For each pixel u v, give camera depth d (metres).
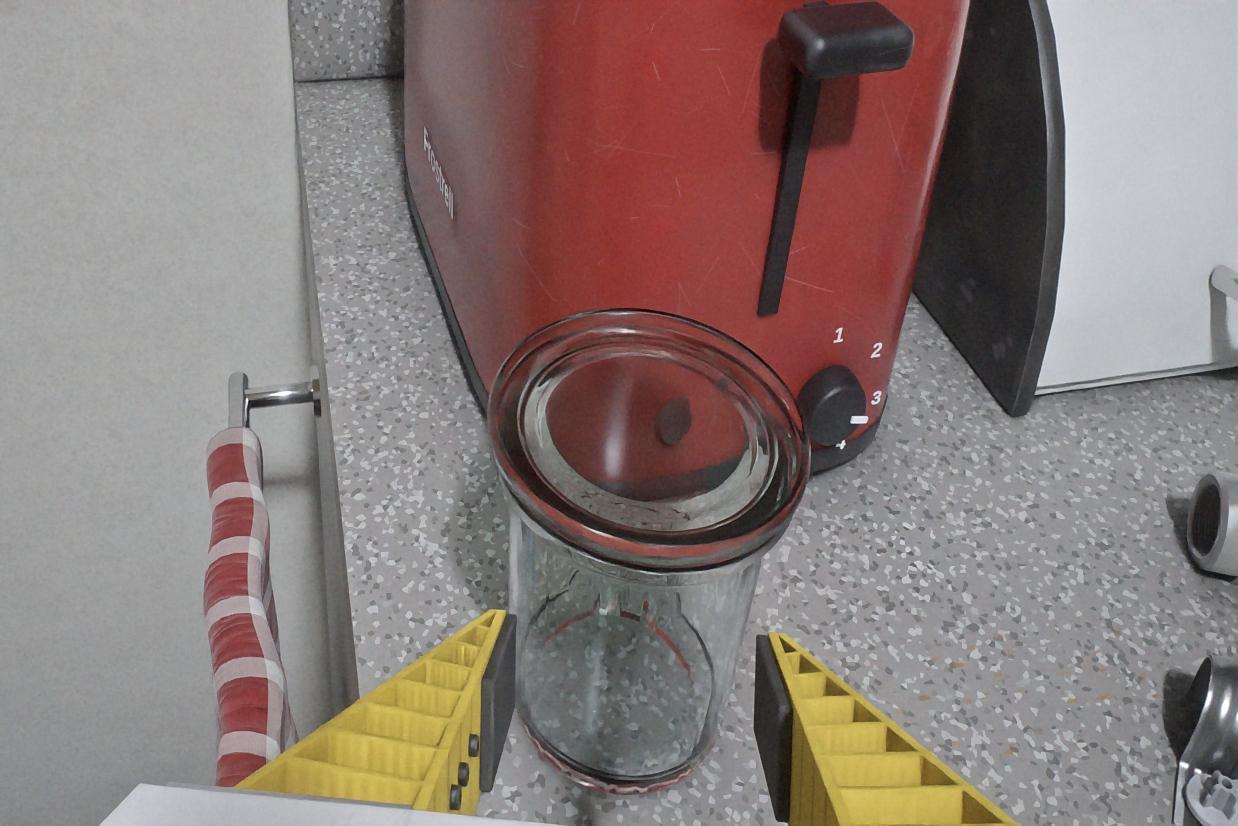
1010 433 0.451
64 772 0.921
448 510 0.409
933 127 0.364
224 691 0.465
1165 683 0.363
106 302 0.719
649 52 0.322
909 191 0.371
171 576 0.842
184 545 0.830
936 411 0.460
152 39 0.644
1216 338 0.467
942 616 0.381
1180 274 0.450
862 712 0.160
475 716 0.162
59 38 0.633
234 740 0.446
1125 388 0.475
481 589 0.382
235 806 0.100
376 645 0.364
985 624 0.379
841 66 0.304
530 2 0.341
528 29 0.345
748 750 0.341
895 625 0.378
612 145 0.336
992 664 0.367
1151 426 0.457
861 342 0.395
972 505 0.421
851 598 0.386
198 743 0.937
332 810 0.100
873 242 0.374
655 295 0.360
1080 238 0.435
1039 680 0.363
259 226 0.715
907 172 0.366
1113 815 0.328
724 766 0.336
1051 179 0.425
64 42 0.634
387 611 0.374
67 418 0.756
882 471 0.432
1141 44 0.436
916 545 0.405
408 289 0.510
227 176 0.694
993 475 0.433
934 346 0.492
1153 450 0.446
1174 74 0.438
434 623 0.371
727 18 0.322
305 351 0.768
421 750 0.140
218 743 0.490
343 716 0.149
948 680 0.362
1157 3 0.441
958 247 0.483
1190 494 0.428
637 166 0.338
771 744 0.169
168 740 0.927
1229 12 0.447
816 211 0.361
